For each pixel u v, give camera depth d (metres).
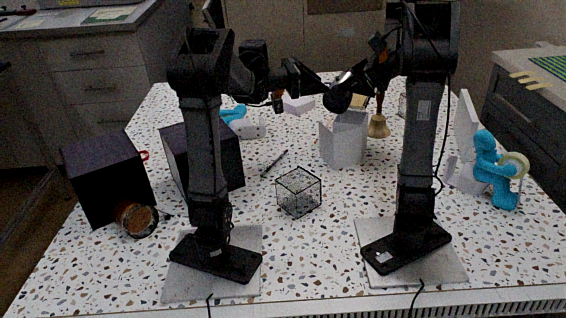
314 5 1.677
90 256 0.837
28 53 1.993
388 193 0.959
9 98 2.123
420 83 0.650
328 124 1.255
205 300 0.729
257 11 1.677
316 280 0.754
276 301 0.721
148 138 1.248
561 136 1.062
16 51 1.984
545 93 1.074
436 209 0.902
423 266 0.757
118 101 2.175
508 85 1.287
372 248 0.789
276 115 1.333
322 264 0.786
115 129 2.269
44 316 0.720
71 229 0.911
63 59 2.021
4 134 2.244
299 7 1.680
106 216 0.937
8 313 0.730
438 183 0.981
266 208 0.936
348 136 1.006
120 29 1.925
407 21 0.644
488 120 1.428
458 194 0.942
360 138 1.027
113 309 0.724
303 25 1.728
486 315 0.721
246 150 1.157
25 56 2.001
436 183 0.981
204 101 0.633
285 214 0.915
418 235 0.745
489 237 0.822
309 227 0.875
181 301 0.731
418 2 3.150
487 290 0.719
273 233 0.865
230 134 0.937
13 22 2.028
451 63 0.631
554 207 0.887
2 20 2.060
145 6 2.197
